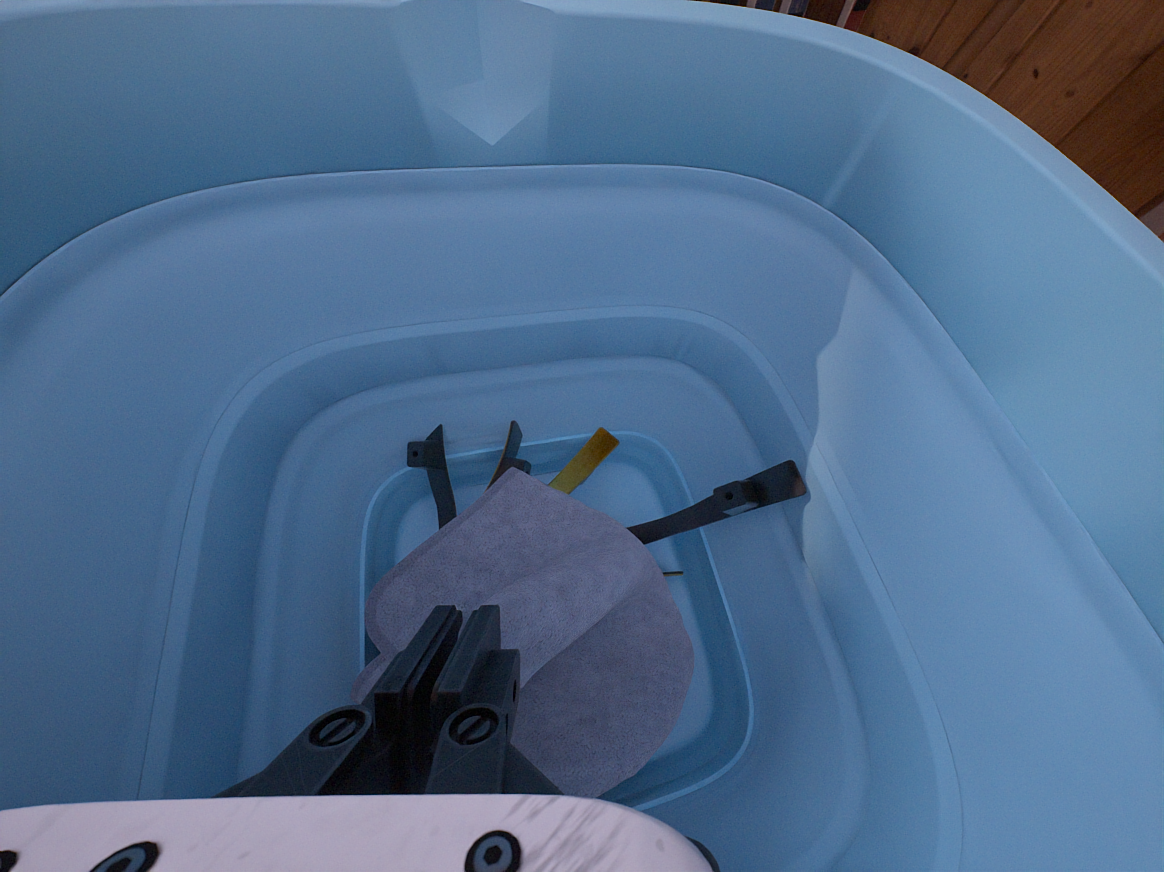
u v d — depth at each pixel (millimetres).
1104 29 689
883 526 154
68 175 109
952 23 850
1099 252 103
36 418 108
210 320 144
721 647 238
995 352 126
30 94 97
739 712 218
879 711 157
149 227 125
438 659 106
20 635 96
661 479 281
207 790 125
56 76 98
